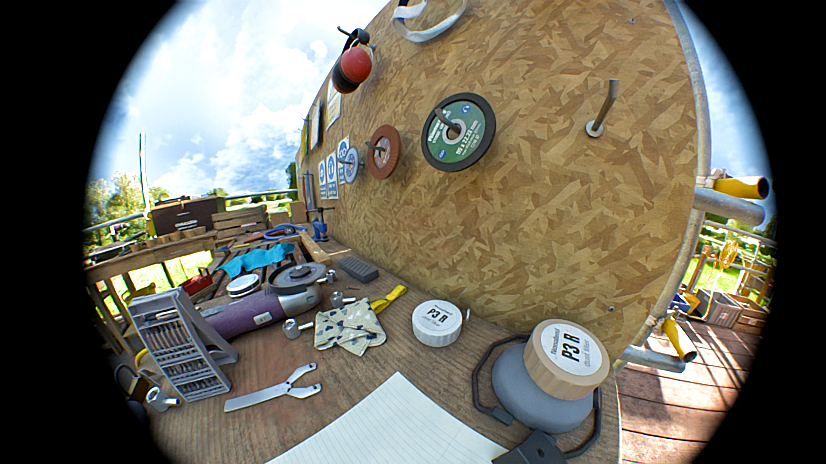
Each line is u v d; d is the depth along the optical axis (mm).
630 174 99
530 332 213
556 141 144
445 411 122
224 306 149
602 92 91
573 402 79
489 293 251
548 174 161
